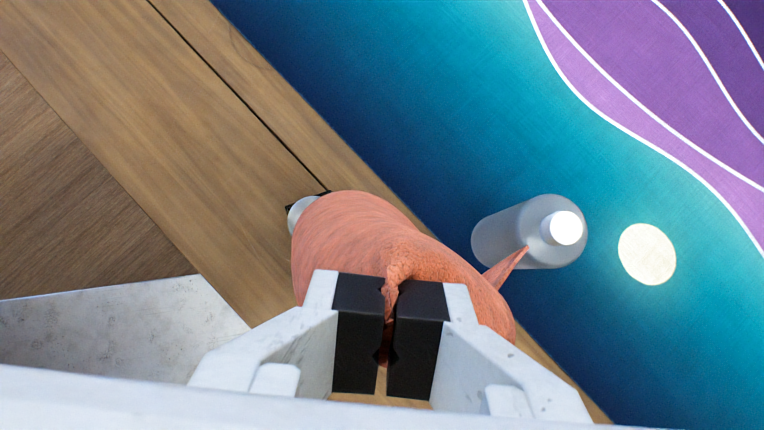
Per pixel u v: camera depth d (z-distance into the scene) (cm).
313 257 18.9
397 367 8.7
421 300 8.9
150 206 53.6
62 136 128.6
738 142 59.5
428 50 58.1
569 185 57.2
